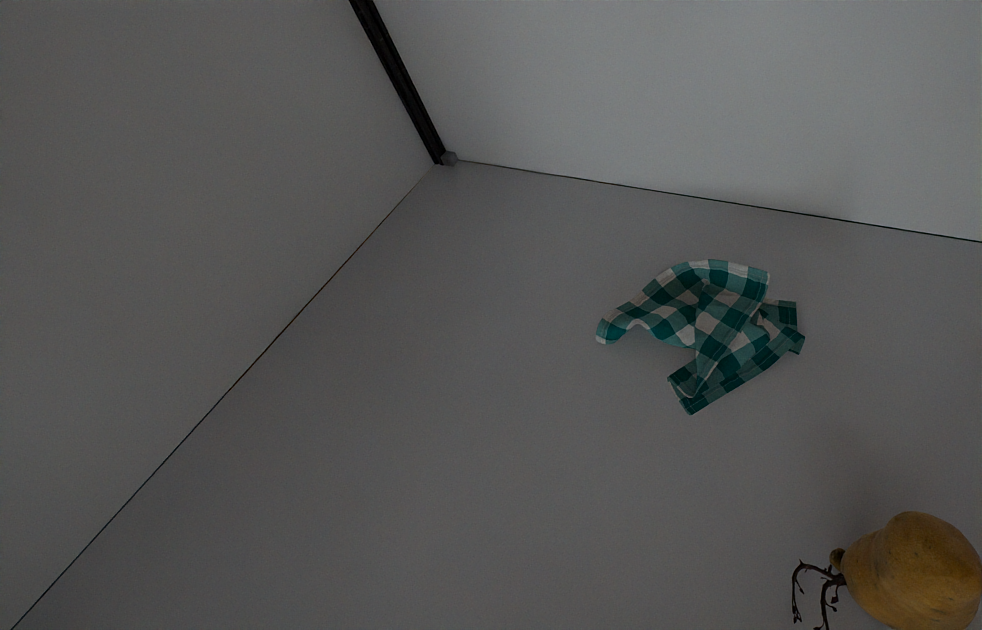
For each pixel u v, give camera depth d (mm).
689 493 352
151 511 429
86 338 391
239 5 448
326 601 351
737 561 318
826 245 482
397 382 472
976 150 389
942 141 396
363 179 618
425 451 416
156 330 436
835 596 271
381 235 640
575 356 452
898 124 401
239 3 448
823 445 356
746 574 313
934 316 408
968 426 346
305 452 439
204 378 483
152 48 395
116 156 387
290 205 532
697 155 520
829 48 380
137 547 408
